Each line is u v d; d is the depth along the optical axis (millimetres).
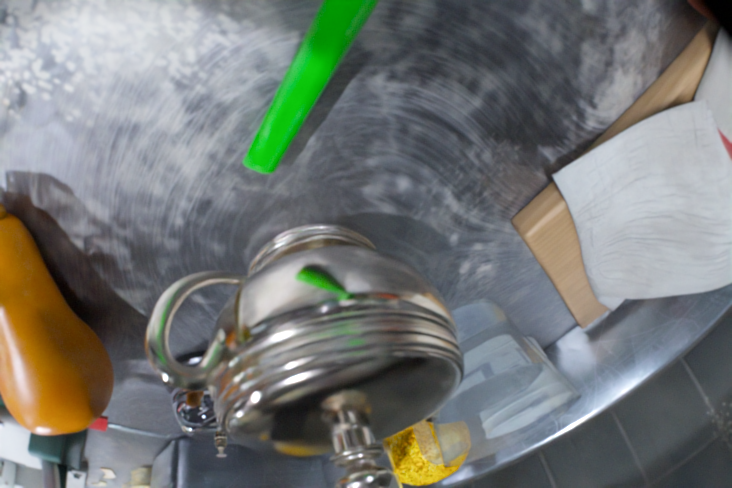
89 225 109
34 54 55
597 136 128
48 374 99
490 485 337
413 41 88
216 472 278
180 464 261
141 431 206
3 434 167
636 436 232
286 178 119
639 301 260
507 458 318
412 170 128
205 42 75
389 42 87
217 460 289
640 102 108
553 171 142
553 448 299
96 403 122
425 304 97
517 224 156
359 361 81
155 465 309
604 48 90
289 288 91
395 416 109
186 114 91
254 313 90
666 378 226
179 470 256
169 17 66
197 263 139
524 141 126
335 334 82
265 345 86
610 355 271
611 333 277
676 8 63
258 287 97
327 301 86
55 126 76
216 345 92
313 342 81
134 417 243
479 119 115
